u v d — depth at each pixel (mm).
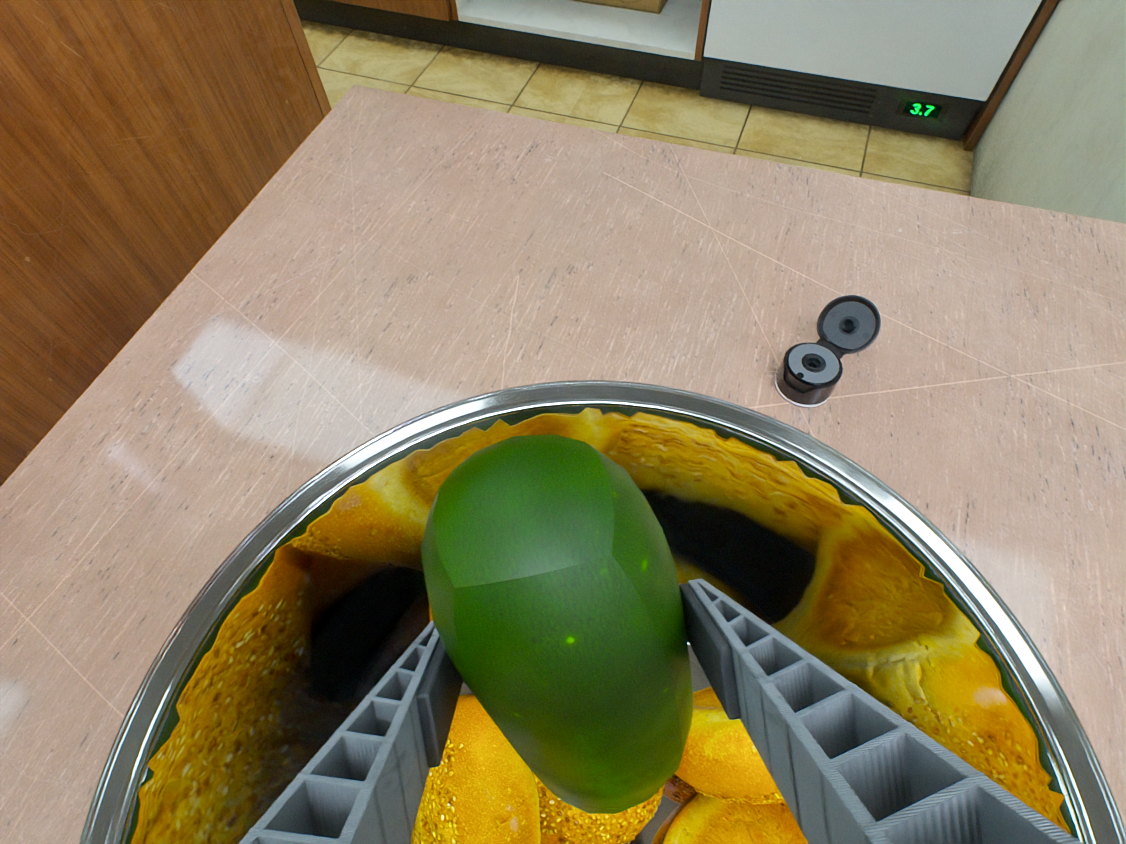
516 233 464
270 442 379
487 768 223
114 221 536
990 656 200
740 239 455
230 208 646
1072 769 179
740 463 250
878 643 245
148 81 531
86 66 483
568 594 100
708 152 505
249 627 222
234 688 220
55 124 474
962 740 214
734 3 1521
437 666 113
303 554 233
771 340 407
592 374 397
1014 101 1414
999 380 386
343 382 400
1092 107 1032
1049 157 1138
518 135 523
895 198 472
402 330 420
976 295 421
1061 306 414
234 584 214
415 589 291
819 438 369
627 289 433
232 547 345
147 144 545
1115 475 352
